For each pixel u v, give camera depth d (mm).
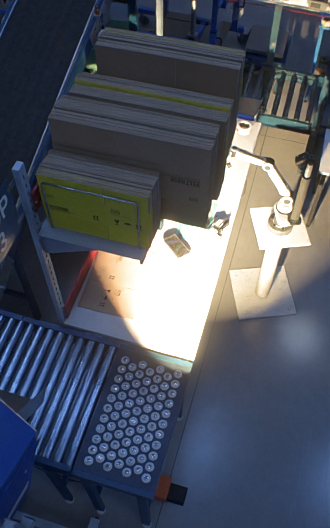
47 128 3567
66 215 2465
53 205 2432
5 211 2240
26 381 2987
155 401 2945
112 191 2242
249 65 5224
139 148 2264
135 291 3318
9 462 1818
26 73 3754
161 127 2227
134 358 3088
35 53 3798
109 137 2261
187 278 3382
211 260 3459
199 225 2551
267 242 3626
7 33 3873
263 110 4808
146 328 3183
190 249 3506
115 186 2254
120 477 2713
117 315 3225
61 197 2370
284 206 3484
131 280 3362
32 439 1940
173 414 2905
